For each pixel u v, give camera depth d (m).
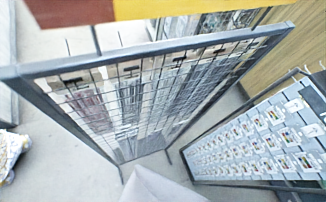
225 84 0.635
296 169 0.647
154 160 1.957
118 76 0.333
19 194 1.599
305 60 1.703
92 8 0.190
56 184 1.684
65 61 0.248
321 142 0.549
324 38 1.521
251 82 2.414
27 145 1.666
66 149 1.844
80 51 2.466
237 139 0.947
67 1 0.174
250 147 0.851
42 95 0.290
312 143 0.575
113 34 2.730
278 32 0.400
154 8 0.221
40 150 1.795
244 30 0.360
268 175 0.799
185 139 2.138
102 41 2.624
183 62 0.379
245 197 1.945
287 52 1.843
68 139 1.894
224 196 1.911
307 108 0.560
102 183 1.758
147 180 1.227
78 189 1.697
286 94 0.614
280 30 0.395
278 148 0.698
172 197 1.208
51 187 1.666
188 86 0.555
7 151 1.508
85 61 0.255
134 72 0.367
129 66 0.340
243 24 1.106
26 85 0.247
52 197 1.631
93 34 0.222
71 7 0.181
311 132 0.536
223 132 1.050
